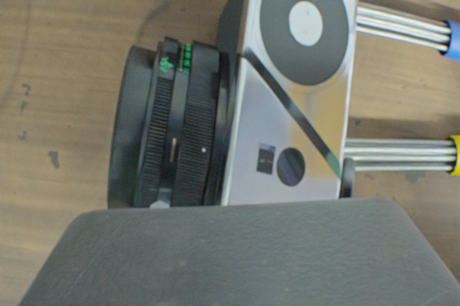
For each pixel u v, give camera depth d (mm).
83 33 179
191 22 188
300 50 122
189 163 124
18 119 173
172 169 125
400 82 206
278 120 120
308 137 122
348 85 124
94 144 179
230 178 117
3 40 172
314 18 123
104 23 181
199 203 128
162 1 186
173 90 127
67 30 178
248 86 119
